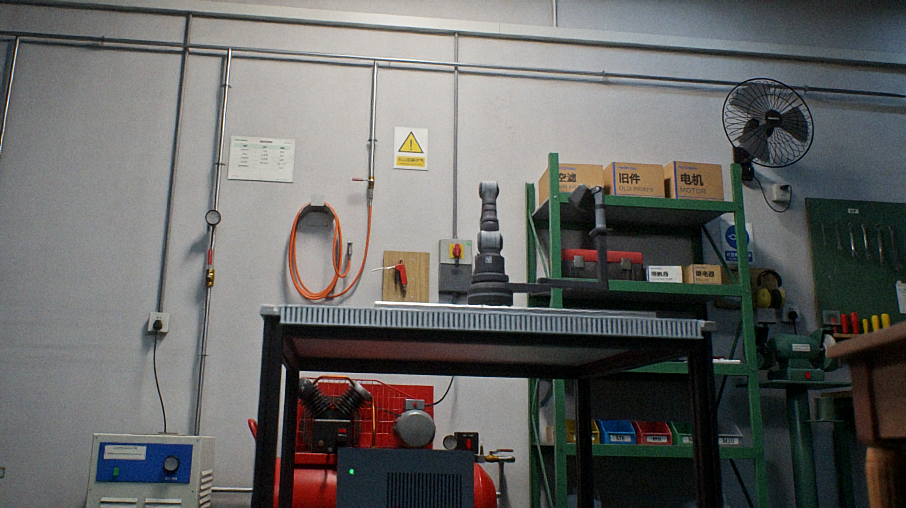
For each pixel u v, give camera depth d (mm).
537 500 3564
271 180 3804
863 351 1473
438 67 4047
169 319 3594
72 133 3763
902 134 4236
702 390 1956
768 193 4067
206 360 3571
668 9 4274
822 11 4375
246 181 3795
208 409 3520
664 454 3236
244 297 3658
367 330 1929
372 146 3863
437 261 3796
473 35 4113
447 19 4075
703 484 1900
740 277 3467
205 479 3128
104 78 3847
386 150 3908
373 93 3933
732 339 3855
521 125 4017
